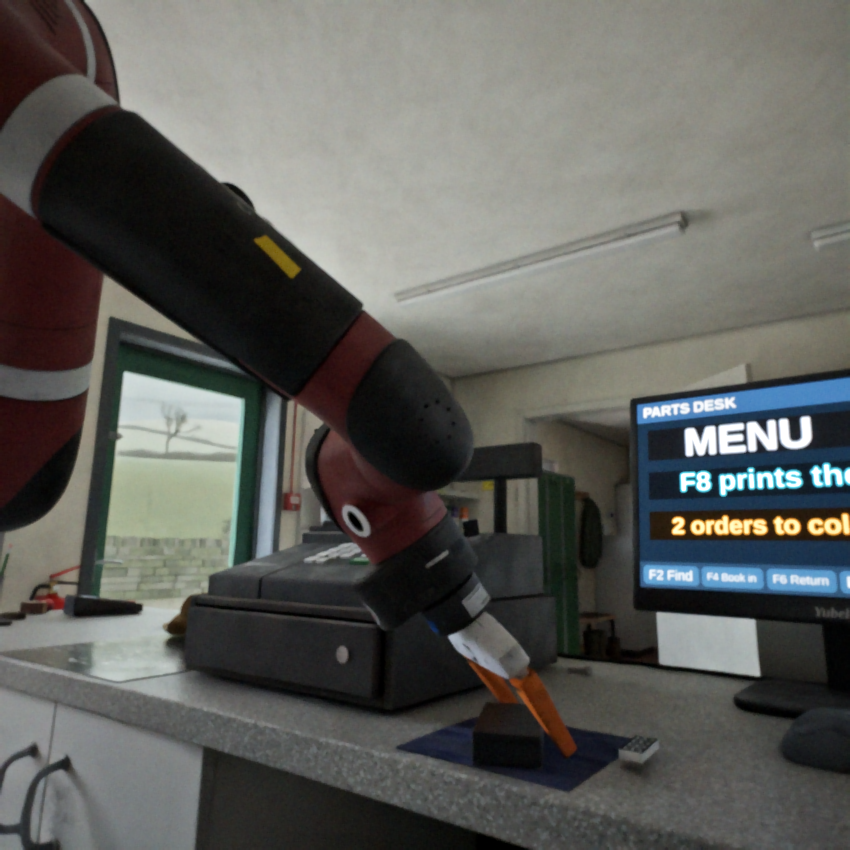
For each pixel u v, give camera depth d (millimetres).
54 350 596
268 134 2231
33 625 1414
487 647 527
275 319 391
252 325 390
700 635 3598
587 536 6938
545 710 522
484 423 5058
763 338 3951
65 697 872
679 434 921
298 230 2894
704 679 908
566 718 678
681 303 3667
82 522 2821
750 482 848
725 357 4064
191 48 1860
